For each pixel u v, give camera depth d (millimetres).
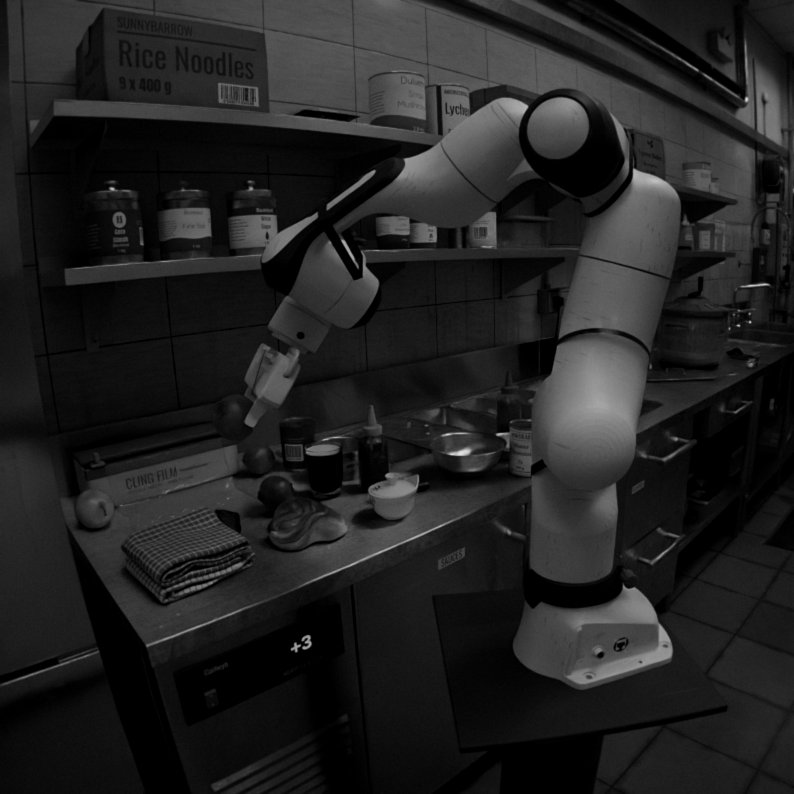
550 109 577
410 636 1107
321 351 1704
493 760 1501
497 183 706
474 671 749
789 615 2001
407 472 1379
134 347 1342
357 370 1801
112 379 1317
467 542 1176
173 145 1315
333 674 988
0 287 522
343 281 824
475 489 1262
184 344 1427
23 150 1099
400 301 1874
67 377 1245
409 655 1114
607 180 592
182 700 790
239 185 1455
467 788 1406
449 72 1865
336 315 849
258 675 877
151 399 1389
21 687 576
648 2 2707
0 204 509
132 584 894
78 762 628
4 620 560
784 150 4463
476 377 2133
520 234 2224
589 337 634
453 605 910
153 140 1280
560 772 753
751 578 2296
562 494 722
